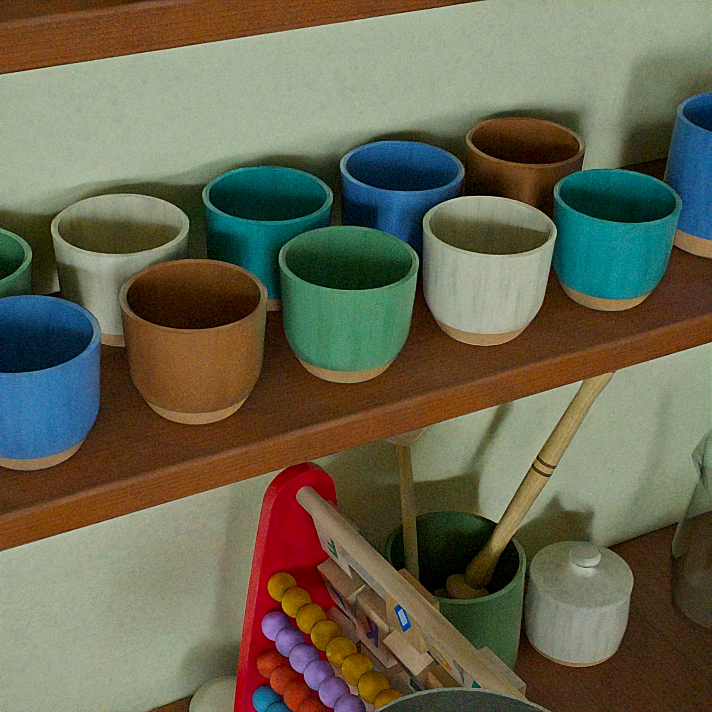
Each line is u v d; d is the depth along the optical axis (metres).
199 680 1.210
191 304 0.868
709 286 1.000
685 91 1.154
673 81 1.142
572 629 1.228
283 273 0.853
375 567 0.928
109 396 0.861
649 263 0.938
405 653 0.964
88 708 1.163
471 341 0.920
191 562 1.140
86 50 0.661
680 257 1.033
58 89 0.894
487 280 0.883
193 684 1.209
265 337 0.922
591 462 1.322
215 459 0.818
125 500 0.800
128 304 0.827
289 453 0.843
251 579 1.021
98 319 0.883
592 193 0.988
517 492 1.139
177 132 0.949
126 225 0.931
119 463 0.807
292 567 1.025
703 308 0.975
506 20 1.034
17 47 0.645
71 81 0.895
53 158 0.915
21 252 0.867
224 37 0.692
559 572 1.242
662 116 1.155
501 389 0.904
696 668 1.260
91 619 1.118
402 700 0.695
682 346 0.969
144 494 0.805
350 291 0.833
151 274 0.846
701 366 1.332
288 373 0.889
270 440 0.832
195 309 0.870
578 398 1.101
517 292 0.892
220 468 0.823
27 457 0.782
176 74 0.928
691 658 1.270
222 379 0.813
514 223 0.942
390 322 0.854
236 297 0.859
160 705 1.202
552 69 1.077
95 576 1.099
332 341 0.852
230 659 1.216
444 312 0.909
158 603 1.145
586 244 0.932
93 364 0.778
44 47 0.651
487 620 1.109
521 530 1.321
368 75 1.000
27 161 0.907
